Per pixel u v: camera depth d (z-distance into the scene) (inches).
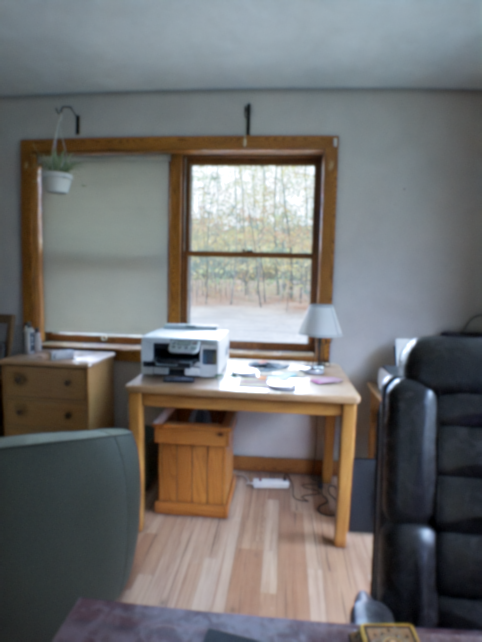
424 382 37.68
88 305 115.05
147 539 81.29
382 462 38.74
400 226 102.41
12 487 50.37
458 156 99.50
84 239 113.31
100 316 115.04
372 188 102.14
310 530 85.64
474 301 102.52
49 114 107.64
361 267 104.26
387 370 91.82
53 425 98.29
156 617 25.18
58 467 53.43
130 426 81.18
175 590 67.97
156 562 74.69
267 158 110.17
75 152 108.50
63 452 54.33
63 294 115.41
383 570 36.17
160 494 90.62
